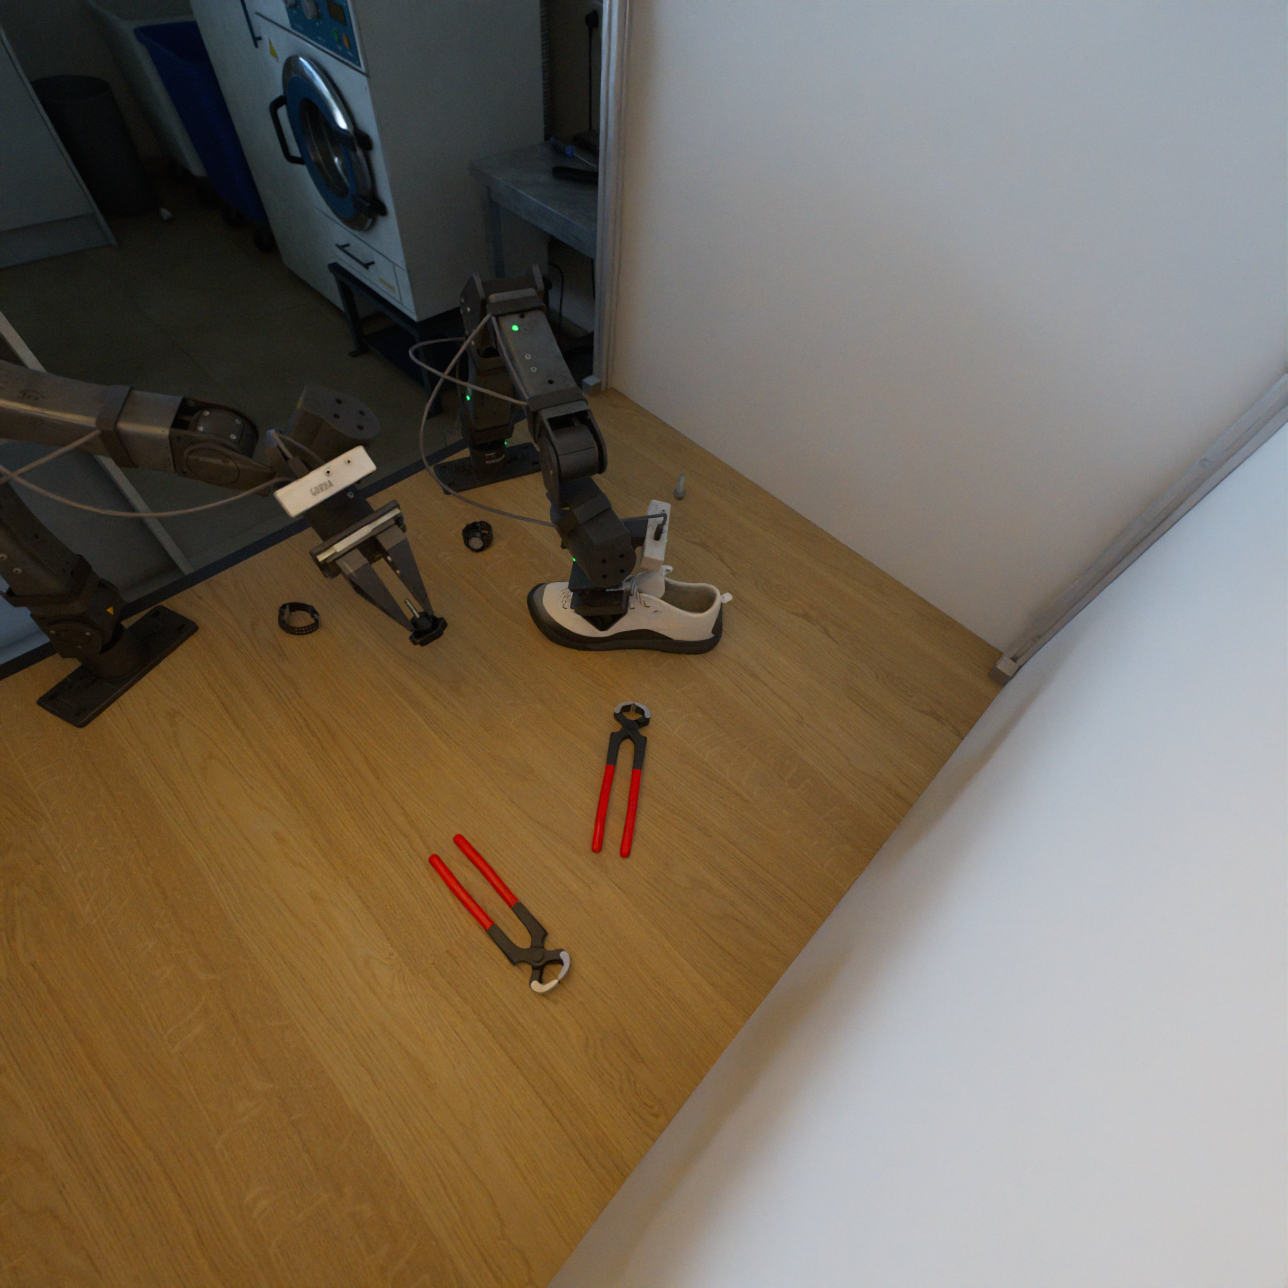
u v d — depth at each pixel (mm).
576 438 685
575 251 2692
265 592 967
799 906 775
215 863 744
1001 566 941
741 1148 371
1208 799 215
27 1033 642
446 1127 627
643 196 1020
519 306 714
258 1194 589
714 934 748
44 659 873
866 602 1059
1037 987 218
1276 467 510
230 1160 601
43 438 564
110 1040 644
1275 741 207
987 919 305
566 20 2141
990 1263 147
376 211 2033
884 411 935
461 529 1073
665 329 1143
